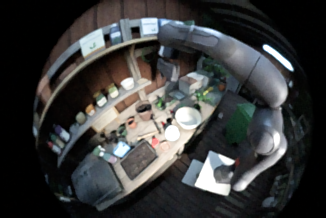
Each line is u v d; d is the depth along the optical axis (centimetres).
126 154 62.3
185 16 44.6
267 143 9.1
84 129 34.4
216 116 192.6
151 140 70.4
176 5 26.6
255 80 10.3
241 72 12.3
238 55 10.0
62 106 22.0
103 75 43.8
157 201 92.6
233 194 83.9
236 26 64.7
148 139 71.1
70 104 29.1
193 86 97.8
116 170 52.7
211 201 85.9
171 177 119.3
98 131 58.6
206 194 95.8
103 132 65.3
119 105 71.3
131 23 25.8
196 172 120.9
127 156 57.4
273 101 8.6
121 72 54.5
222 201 80.9
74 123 37.4
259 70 8.4
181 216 73.8
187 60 102.3
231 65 12.8
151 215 74.1
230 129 135.1
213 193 94.7
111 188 40.0
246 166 22.7
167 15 36.4
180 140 69.5
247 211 45.3
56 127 14.7
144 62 64.2
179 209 83.0
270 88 7.9
